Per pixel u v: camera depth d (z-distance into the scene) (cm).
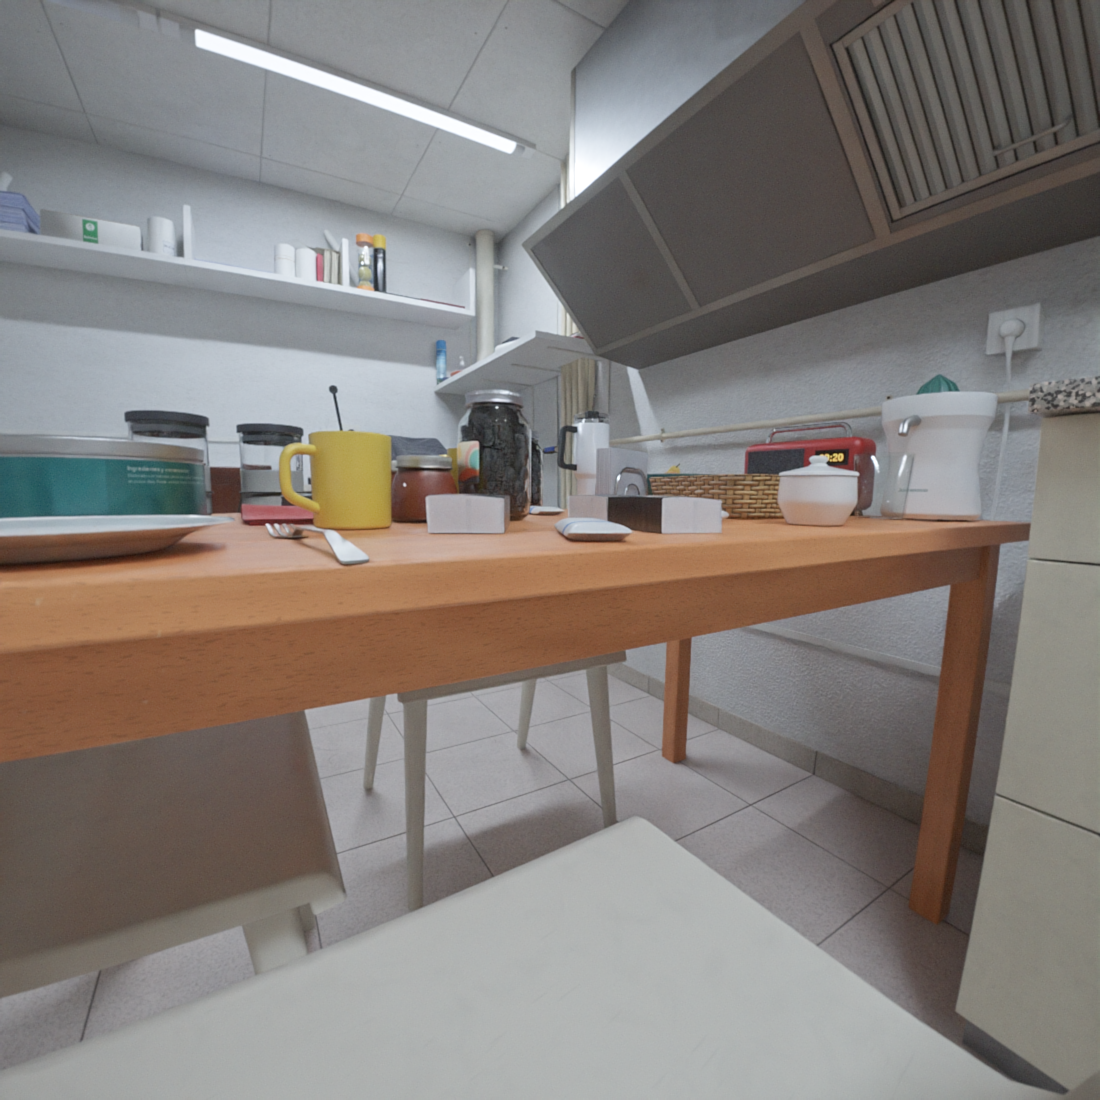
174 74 163.9
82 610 20.9
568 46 156.8
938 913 87.3
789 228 108.3
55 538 22.9
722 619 48.6
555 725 170.3
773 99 92.0
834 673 133.7
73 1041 65.9
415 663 33.5
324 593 25.9
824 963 33.6
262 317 235.9
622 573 35.8
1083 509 50.7
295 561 26.7
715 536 45.2
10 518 35.8
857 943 84.7
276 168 218.3
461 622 34.8
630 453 103.1
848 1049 28.1
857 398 124.7
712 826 117.4
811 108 89.3
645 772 141.2
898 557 65.4
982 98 74.4
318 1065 27.6
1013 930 57.0
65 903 37.9
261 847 45.1
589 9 143.5
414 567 28.2
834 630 133.2
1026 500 97.1
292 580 25.1
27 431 196.7
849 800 126.8
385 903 94.0
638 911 38.9
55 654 23.9
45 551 24.2
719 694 168.4
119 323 208.9
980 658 82.2
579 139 165.4
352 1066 27.7
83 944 34.1
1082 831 51.5
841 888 97.4
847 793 129.9
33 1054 63.7
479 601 30.5
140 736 26.1
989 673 103.8
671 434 173.4
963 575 77.1
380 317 263.0
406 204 249.3
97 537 24.3
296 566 25.3
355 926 88.6
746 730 158.2
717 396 162.4
